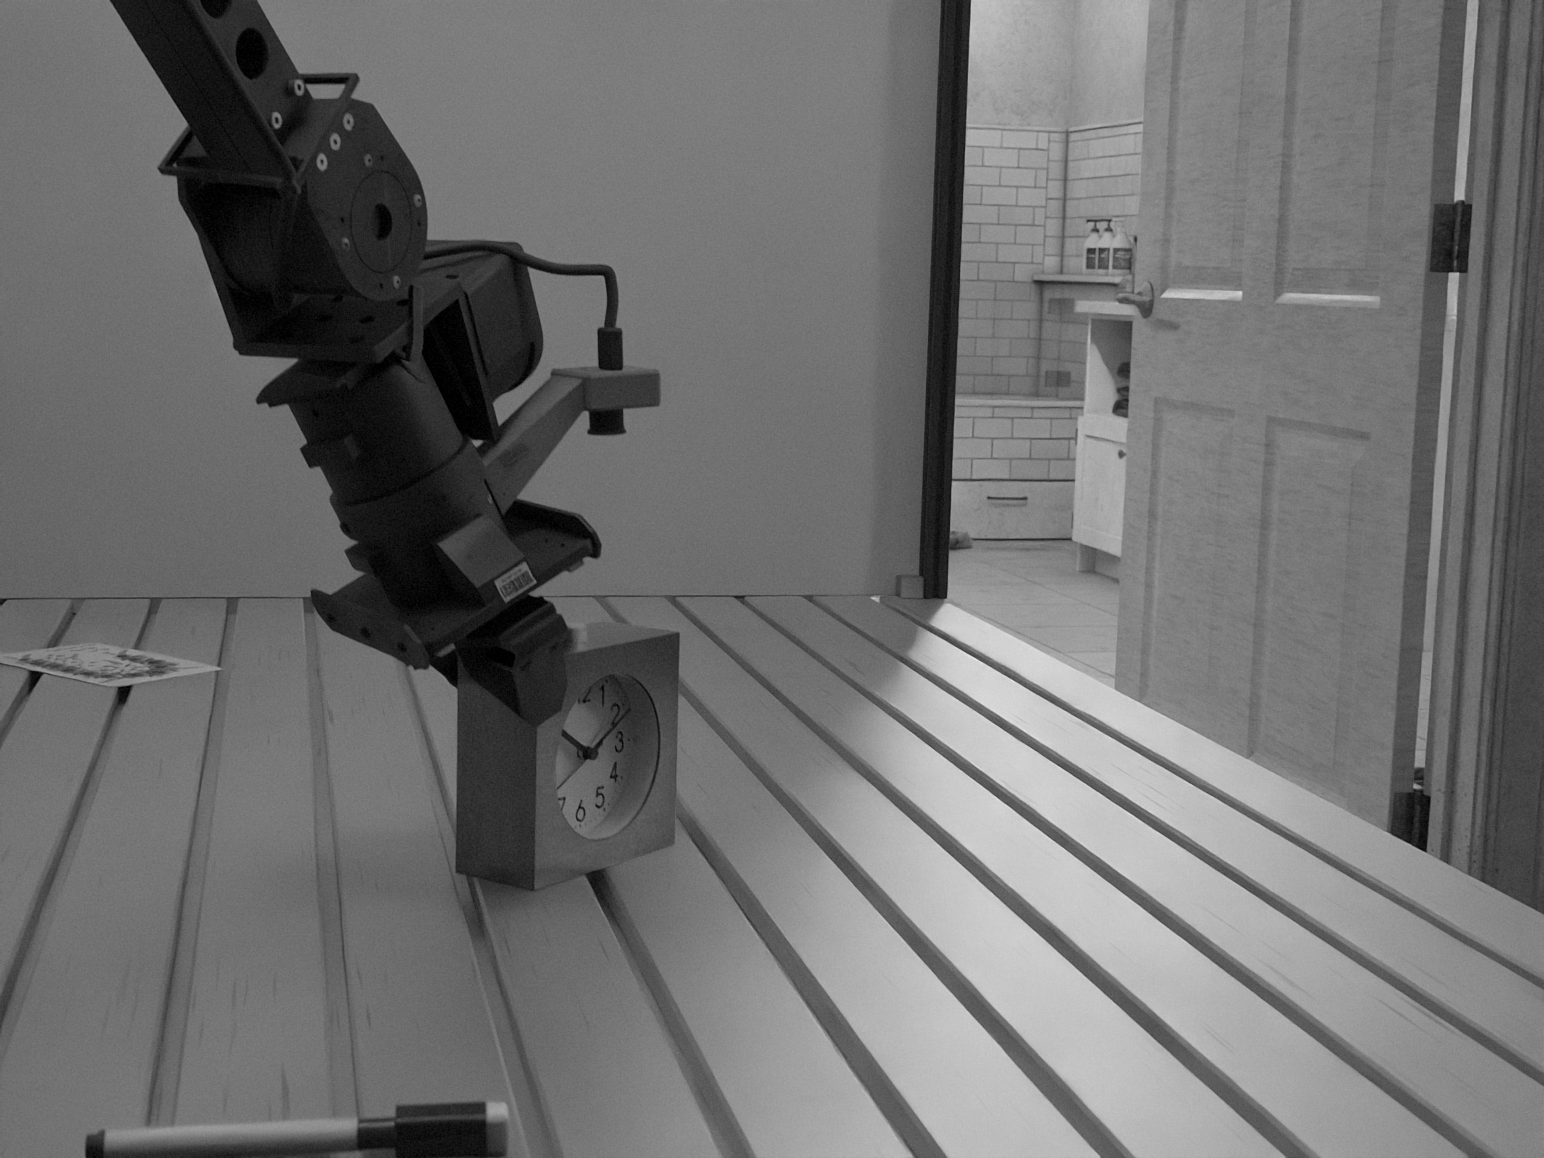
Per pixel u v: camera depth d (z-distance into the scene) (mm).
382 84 1677
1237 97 3467
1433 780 2931
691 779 1147
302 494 1705
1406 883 988
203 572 1697
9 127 1623
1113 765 1210
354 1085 737
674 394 1758
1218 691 3553
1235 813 1109
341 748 1195
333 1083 743
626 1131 679
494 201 1707
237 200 831
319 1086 708
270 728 1240
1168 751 1250
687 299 1750
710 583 1786
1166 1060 754
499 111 1698
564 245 1723
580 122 1713
